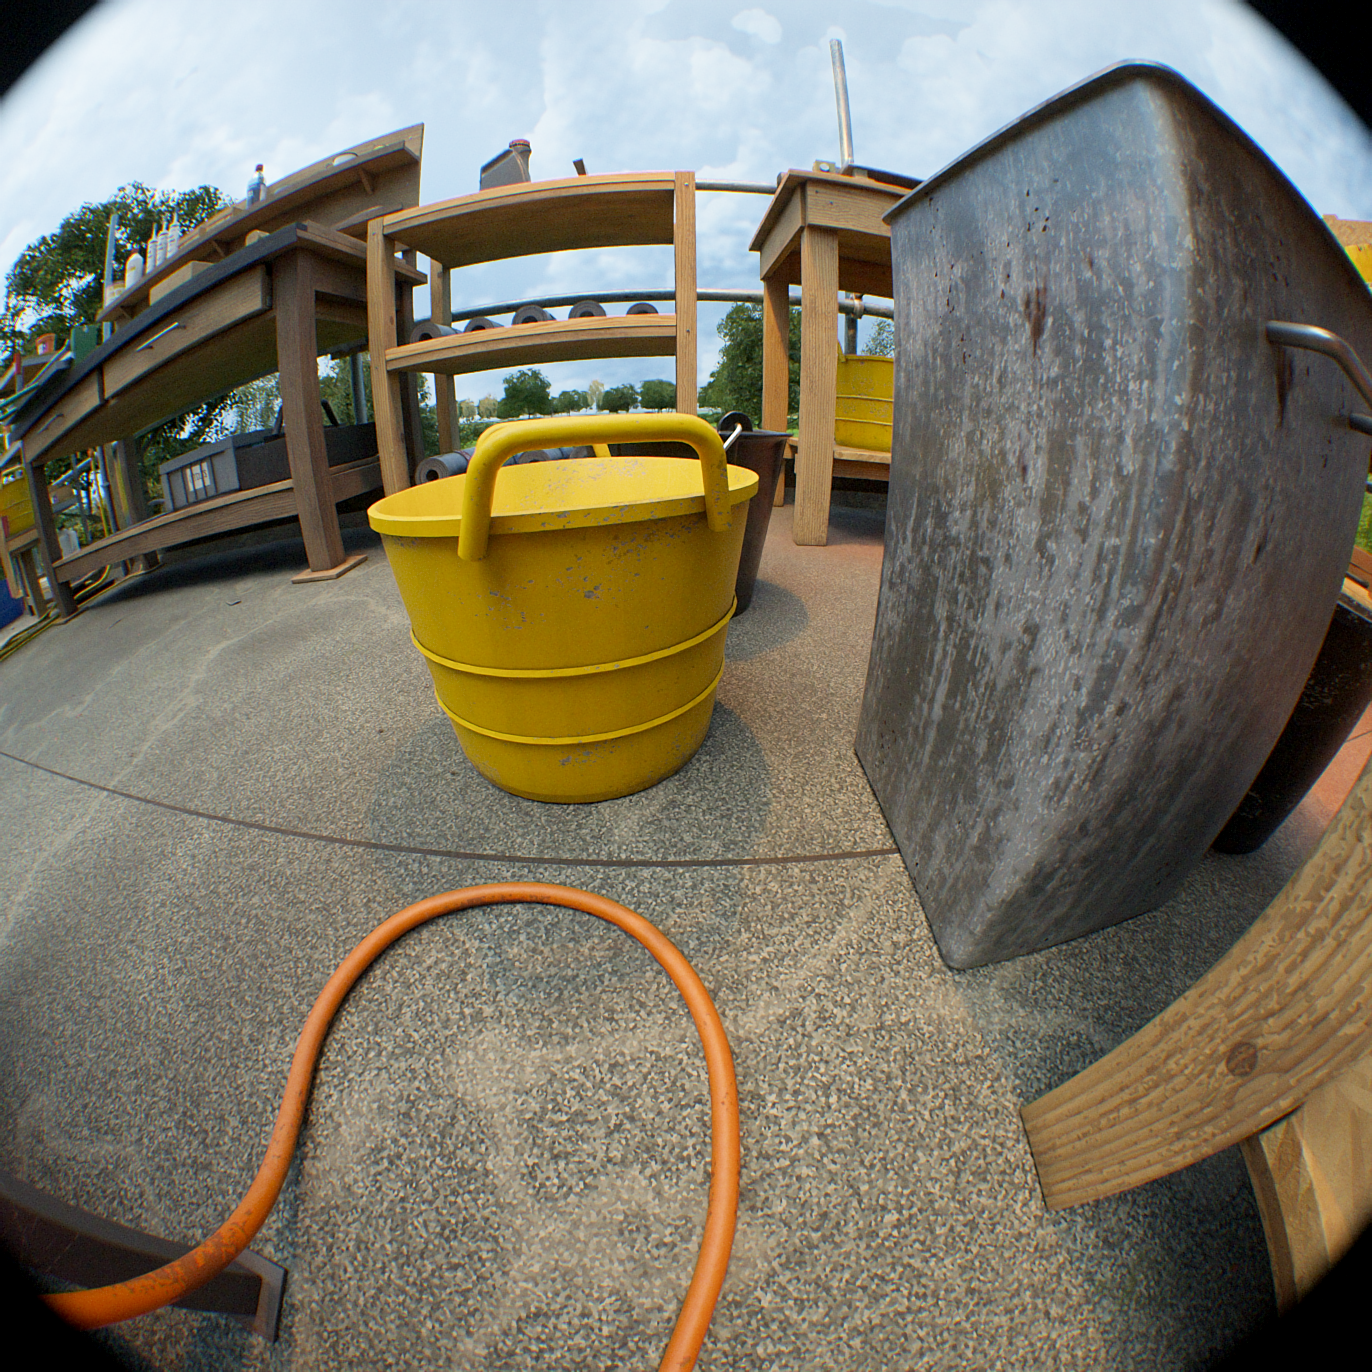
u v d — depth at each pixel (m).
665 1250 0.129
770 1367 0.067
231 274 0.613
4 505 0.700
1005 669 0.218
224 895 0.281
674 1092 0.207
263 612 0.848
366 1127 0.166
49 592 1.231
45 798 0.309
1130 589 0.131
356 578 0.994
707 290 1.340
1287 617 0.121
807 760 0.454
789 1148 0.175
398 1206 0.131
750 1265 0.120
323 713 0.523
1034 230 0.124
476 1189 0.149
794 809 0.400
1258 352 0.068
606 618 0.309
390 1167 0.149
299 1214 0.106
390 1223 0.121
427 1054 0.214
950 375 0.232
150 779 0.387
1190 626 0.127
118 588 1.352
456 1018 0.237
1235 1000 0.071
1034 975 0.239
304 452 0.885
